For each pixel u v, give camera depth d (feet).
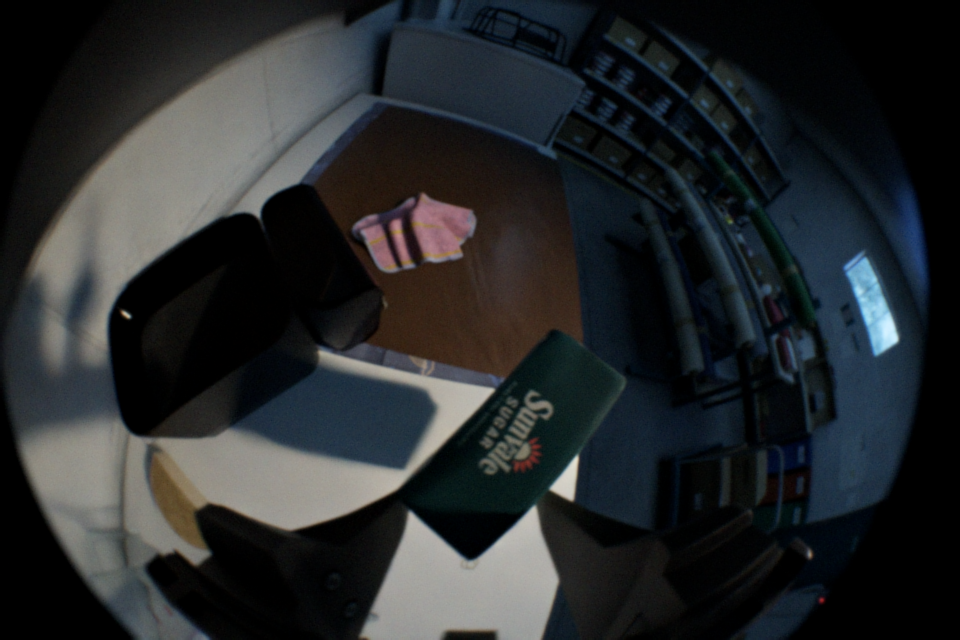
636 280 6.600
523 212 1.629
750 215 3.041
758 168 5.923
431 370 1.030
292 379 0.773
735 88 3.960
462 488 0.254
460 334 1.131
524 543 0.784
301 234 0.665
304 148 1.417
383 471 0.810
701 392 4.568
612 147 8.213
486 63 1.796
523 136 2.429
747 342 2.655
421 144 1.707
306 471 0.725
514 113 2.217
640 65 5.977
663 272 4.859
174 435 0.407
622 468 4.001
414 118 1.886
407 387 0.976
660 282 6.137
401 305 1.115
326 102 1.549
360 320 0.788
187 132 0.551
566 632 2.100
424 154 1.653
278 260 0.613
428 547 0.708
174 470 0.475
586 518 0.198
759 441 4.781
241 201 1.112
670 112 6.741
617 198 8.677
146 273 0.448
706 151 7.079
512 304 1.275
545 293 1.367
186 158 0.616
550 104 2.049
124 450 0.383
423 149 1.680
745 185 3.404
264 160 1.200
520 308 1.277
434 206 1.234
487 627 0.547
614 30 4.470
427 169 1.578
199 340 0.527
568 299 1.397
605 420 4.386
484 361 1.105
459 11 3.378
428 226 1.225
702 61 4.172
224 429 0.658
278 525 0.588
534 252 1.484
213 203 0.914
